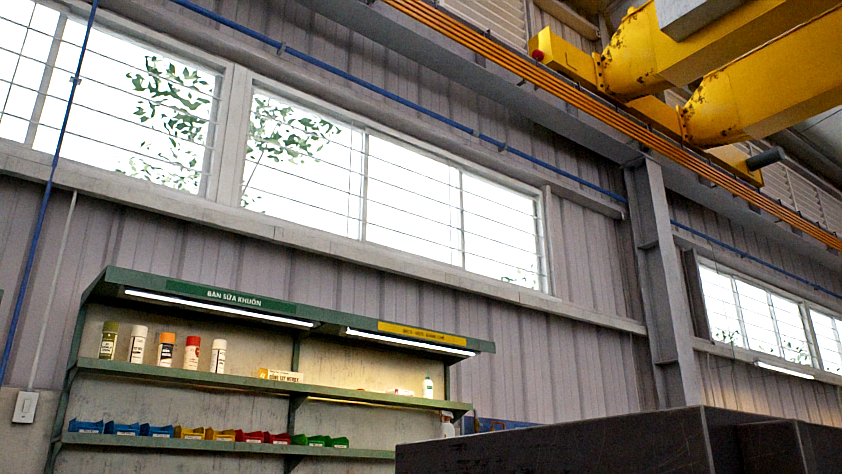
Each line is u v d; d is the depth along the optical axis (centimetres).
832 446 78.2
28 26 323.2
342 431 351.7
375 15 436.8
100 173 315.0
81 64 322.6
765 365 607.1
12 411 263.0
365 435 359.9
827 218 1022.6
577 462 72.4
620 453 68.4
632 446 67.4
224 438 290.1
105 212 327.9
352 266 415.0
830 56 585.1
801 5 479.3
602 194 638.1
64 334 299.0
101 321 292.8
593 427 71.8
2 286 289.1
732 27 508.5
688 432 63.0
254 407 325.0
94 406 280.1
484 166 533.1
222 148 370.5
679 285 575.6
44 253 304.2
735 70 659.0
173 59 376.6
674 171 642.2
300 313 307.2
